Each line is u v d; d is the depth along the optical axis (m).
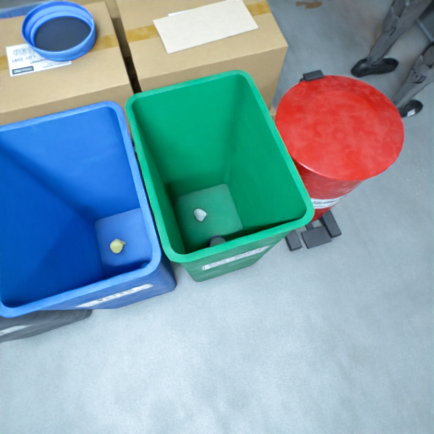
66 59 0.742
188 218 1.034
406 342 0.912
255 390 0.863
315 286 0.966
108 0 0.868
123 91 0.748
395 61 1.266
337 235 0.999
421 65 0.976
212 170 0.967
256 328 0.921
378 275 0.980
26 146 0.620
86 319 0.924
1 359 0.886
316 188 0.720
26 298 0.525
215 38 0.778
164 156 0.811
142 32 0.786
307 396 0.860
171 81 0.770
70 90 0.719
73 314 0.794
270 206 0.699
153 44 0.773
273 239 0.607
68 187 0.800
